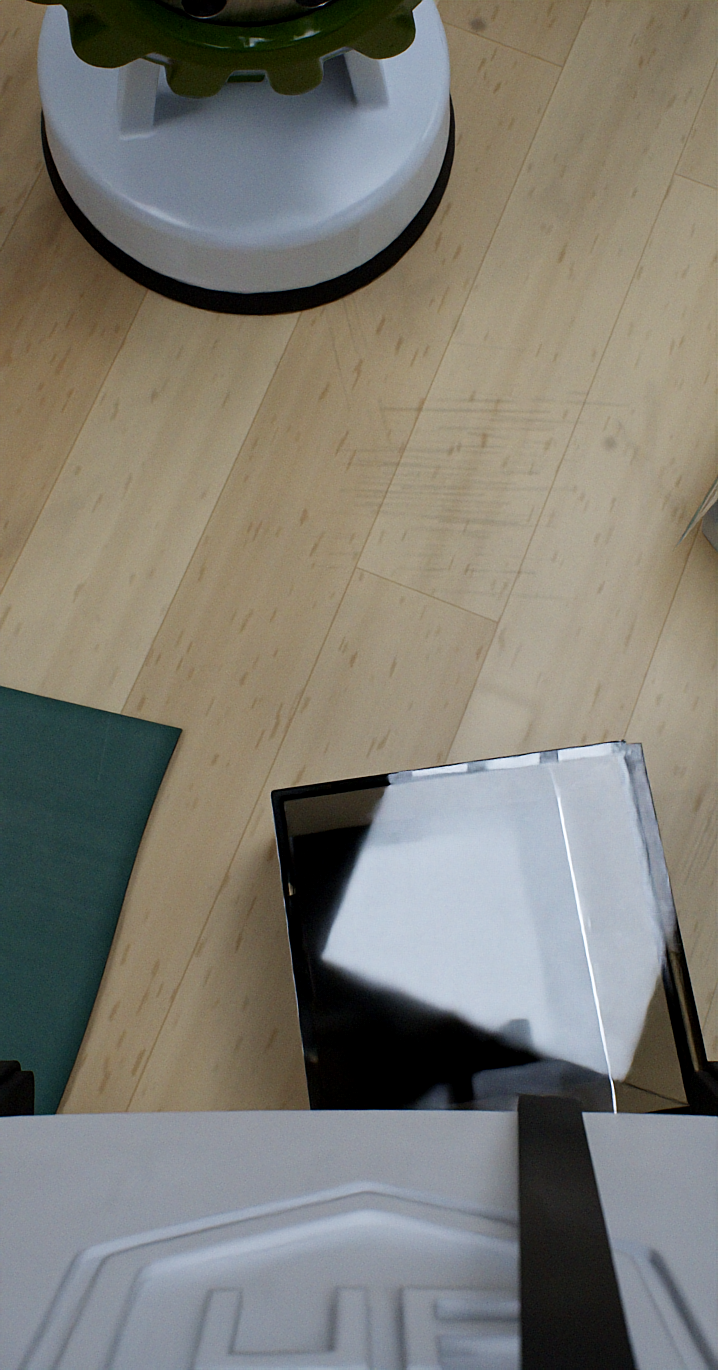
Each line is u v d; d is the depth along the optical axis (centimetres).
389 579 36.3
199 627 35.7
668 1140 10.8
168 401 37.2
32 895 33.5
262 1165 10.1
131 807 34.1
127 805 34.1
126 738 34.5
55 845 33.8
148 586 35.9
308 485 36.8
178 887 34.0
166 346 37.6
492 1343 7.4
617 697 35.9
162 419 37.0
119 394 37.1
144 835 34.3
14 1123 11.1
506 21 40.7
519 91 40.1
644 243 39.2
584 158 39.7
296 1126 11.0
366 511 36.7
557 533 36.9
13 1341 7.4
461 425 37.5
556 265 38.9
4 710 34.5
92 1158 10.3
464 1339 7.4
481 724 35.5
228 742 35.0
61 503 36.3
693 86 40.5
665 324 38.6
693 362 38.4
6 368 37.1
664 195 39.6
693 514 37.3
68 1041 32.7
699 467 37.6
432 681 35.7
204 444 36.9
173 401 37.2
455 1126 11.0
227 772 34.8
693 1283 8.2
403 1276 8.4
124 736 34.5
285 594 36.0
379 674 35.7
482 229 39.0
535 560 36.7
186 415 37.1
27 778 34.2
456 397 37.7
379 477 37.0
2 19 39.7
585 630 36.3
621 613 36.4
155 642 35.5
